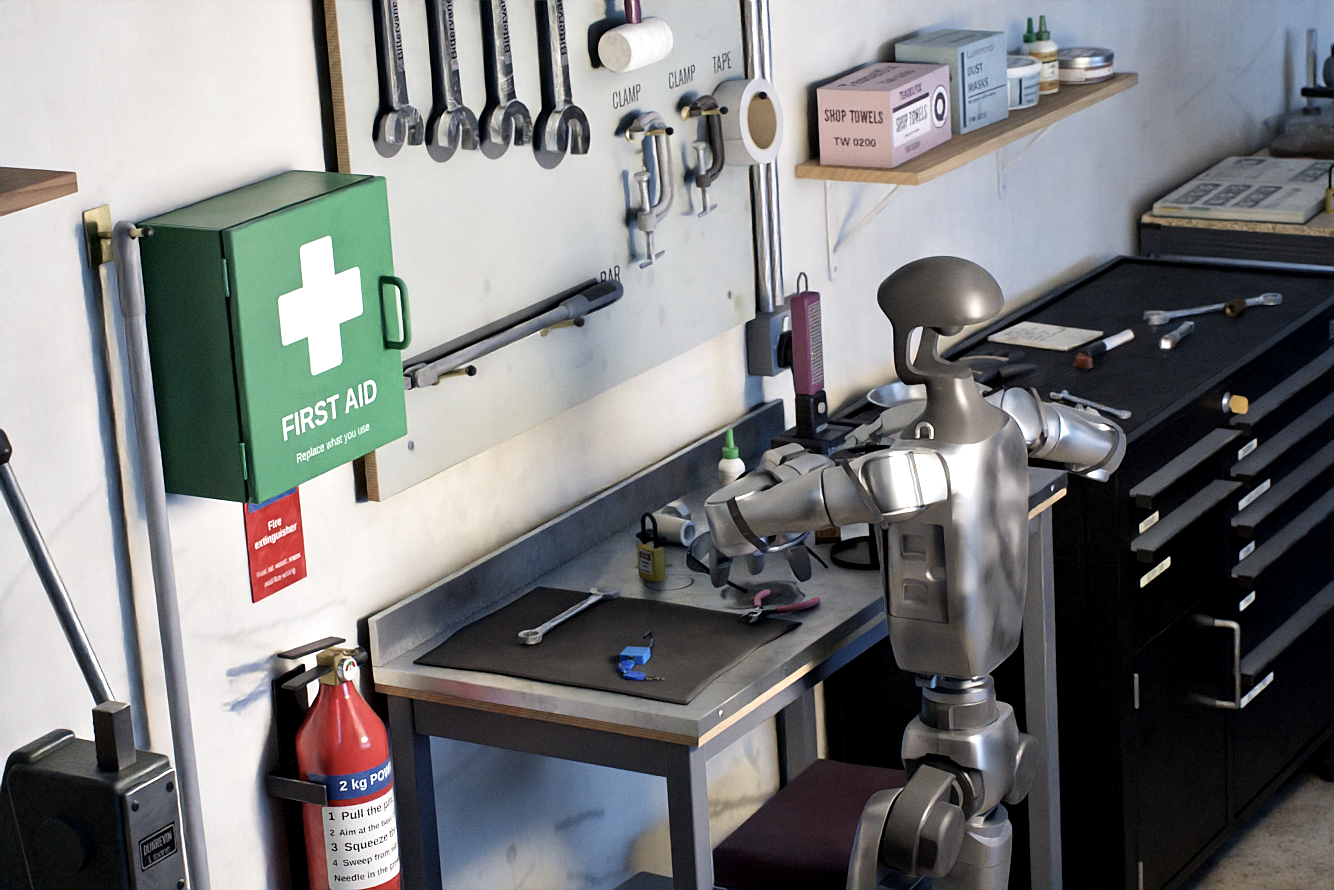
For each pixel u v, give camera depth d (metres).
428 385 3.905
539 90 4.048
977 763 3.819
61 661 3.438
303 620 3.794
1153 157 5.820
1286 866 5.245
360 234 3.597
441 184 3.888
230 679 3.688
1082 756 4.676
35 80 3.317
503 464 4.122
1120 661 4.596
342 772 3.716
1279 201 5.686
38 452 3.376
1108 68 5.170
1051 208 5.468
